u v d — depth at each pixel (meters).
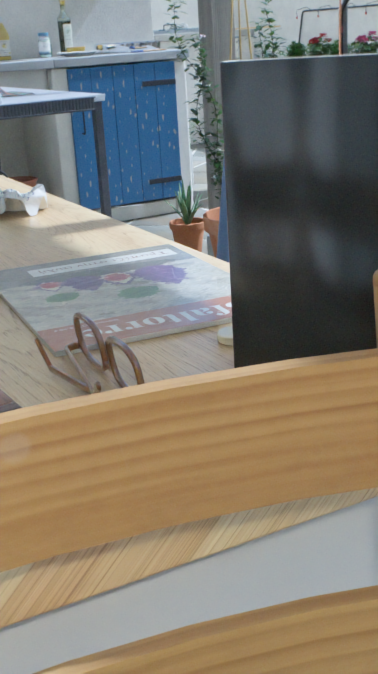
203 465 0.371
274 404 0.371
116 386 0.618
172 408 0.359
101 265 0.923
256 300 0.608
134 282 0.853
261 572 0.557
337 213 0.569
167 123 4.843
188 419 0.362
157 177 4.900
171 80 4.785
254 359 0.623
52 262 0.948
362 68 0.535
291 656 0.398
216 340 0.696
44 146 4.823
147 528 0.371
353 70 0.537
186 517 0.376
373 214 0.562
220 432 0.368
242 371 0.368
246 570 0.551
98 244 1.039
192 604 0.538
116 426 0.352
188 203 4.022
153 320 0.737
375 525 0.594
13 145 5.101
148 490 0.366
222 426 0.368
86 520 0.359
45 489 0.349
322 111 0.551
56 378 0.639
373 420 0.384
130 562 0.459
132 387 0.359
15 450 0.339
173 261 0.921
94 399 0.350
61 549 0.359
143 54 4.669
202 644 0.382
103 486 0.358
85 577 0.448
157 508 0.370
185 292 0.810
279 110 0.561
